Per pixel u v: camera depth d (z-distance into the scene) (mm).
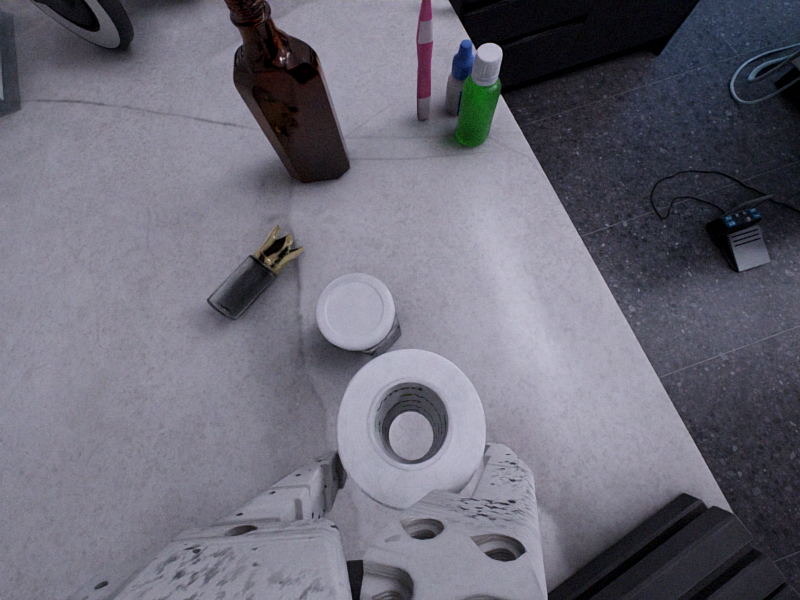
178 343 283
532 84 1524
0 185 340
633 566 200
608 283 1244
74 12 342
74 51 391
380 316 199
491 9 1067
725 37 1546
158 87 367
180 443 259
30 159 348
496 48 245
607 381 256
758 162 1353
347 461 86
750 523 1009
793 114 1409
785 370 1126
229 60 373
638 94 1481
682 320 1191
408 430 253
